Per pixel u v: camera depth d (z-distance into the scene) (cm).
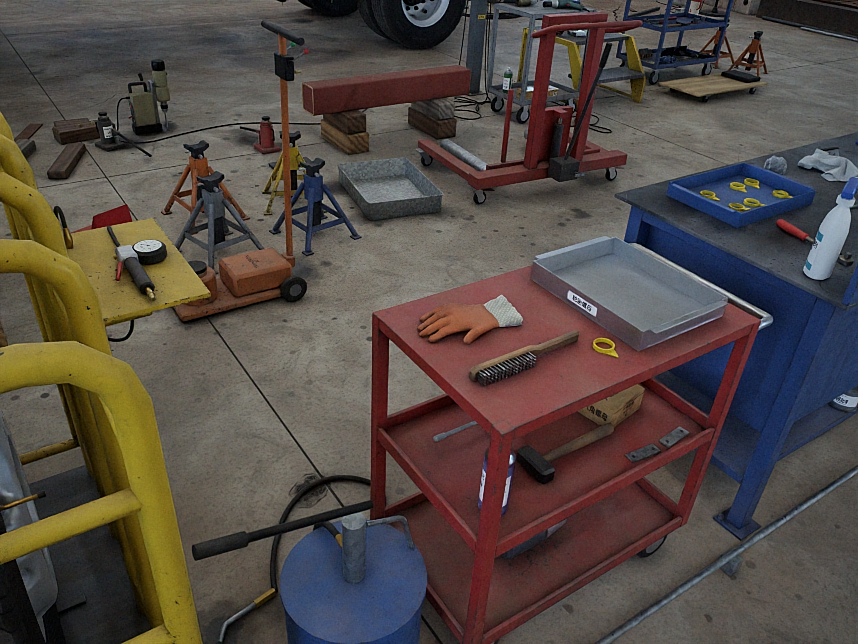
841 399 238.6
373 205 384.6
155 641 108.4
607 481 165.7
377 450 175.9
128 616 183.5
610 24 369.5
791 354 192.9
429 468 166.2
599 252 182.4
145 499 92.9
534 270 170.3
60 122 482.5
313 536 160.7
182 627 108.5
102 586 190.5
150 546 98.1
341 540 152.5
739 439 225.5
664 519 199.8
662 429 182.1
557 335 152.4
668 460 171.2
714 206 205.6
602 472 168.0
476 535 146.1
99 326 108.4
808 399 210.2
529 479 164.9
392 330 150.9
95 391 81.6
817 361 184.8
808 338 181.9
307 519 134.5
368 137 474.2
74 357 78.1
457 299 162.7
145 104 477.2
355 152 474.2
